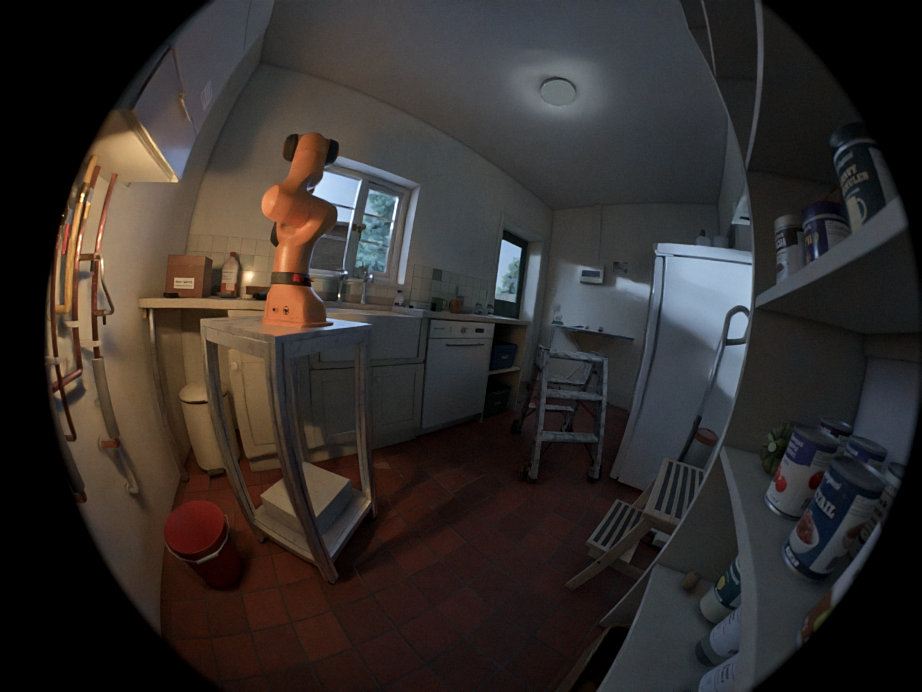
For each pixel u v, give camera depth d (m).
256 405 0.826
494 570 0.687
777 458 0.185
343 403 1.170
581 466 1.473
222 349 0.998
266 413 0.864
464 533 0.870
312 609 0.355
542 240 3.234
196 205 0.681
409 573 0.621
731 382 0.844
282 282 0.507
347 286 1.581
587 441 1.296
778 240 0.198
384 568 0.616
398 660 0.284
